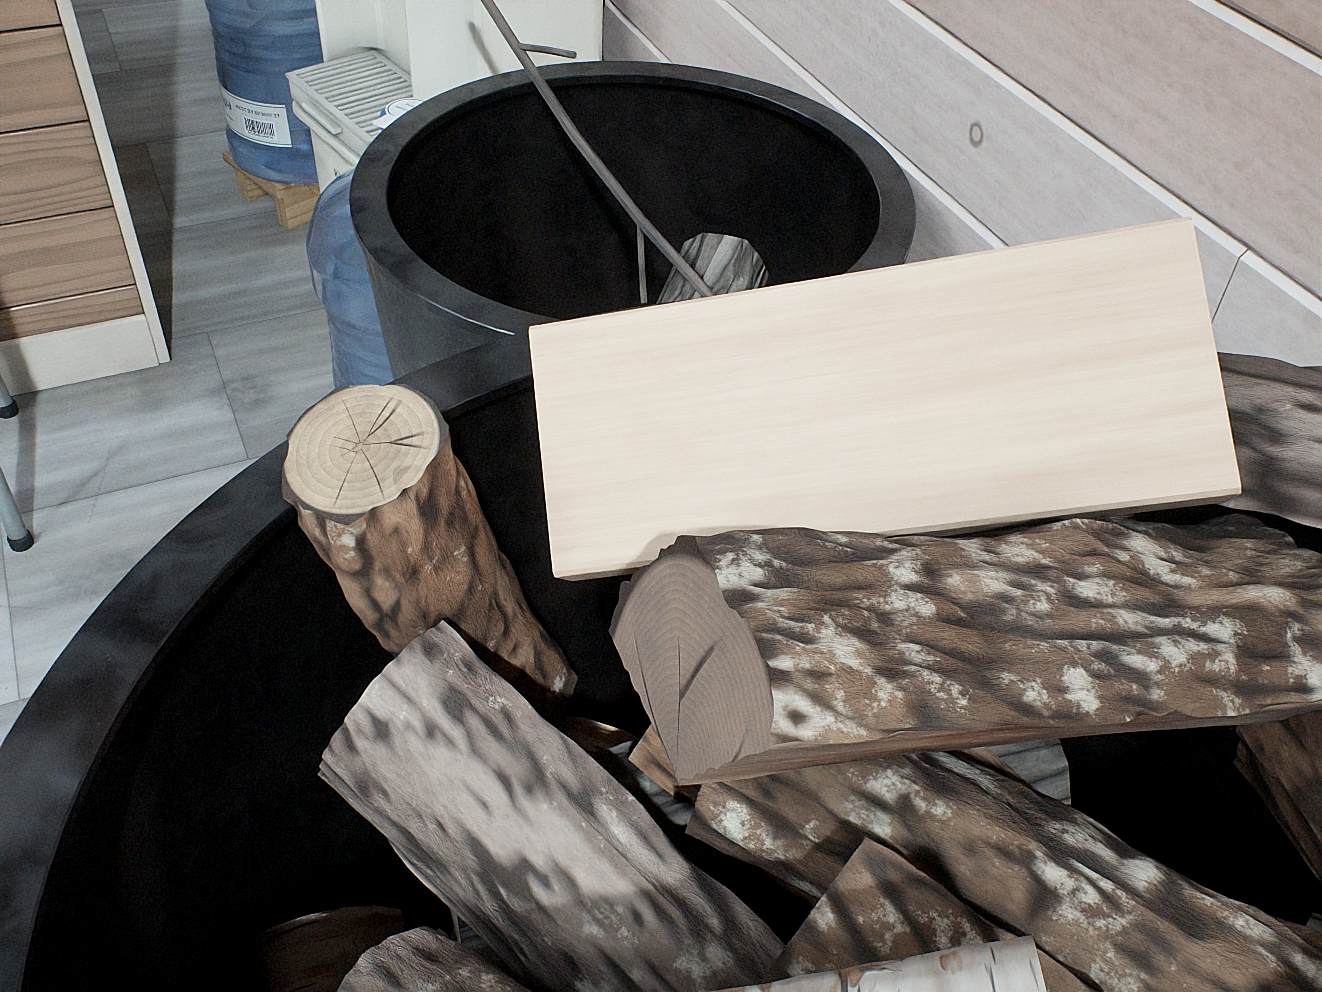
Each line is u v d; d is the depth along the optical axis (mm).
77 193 1635
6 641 1457
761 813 579
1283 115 741
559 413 682
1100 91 870
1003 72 965
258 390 1801
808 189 1155
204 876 665
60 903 550
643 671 565
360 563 607
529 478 798
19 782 518
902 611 512
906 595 517
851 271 925
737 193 1208
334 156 1583
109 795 589
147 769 616
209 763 663
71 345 1755
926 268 648
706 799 591
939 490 632
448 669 619
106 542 1575
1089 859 542
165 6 2713
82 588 1519
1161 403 614
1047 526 590
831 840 560
